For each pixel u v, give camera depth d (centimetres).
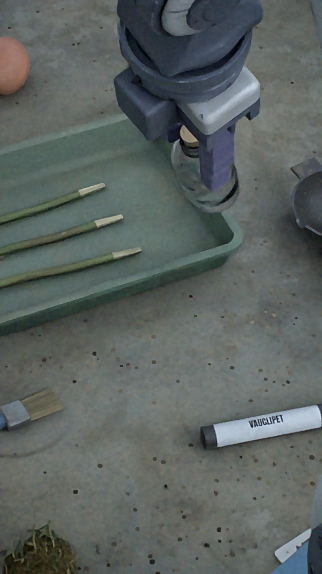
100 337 98.2
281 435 92.5
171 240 104.1
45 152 107.7
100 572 85.5
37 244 103.1
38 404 93.2
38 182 108.3
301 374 96.0
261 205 107.1
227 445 91.9
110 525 87.8
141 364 96.5
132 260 102.7
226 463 91.0
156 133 71.2
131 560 86.1
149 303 100.3
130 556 86.2
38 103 115.2
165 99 68.1
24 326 97.7
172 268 98.1
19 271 101.9
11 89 113.9
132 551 86.5
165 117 70.2
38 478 90.1
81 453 91.5
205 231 104.5
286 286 101.5
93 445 91.9
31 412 92.7
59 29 121.9
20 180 108.2
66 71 118.0
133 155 110.4
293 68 118.3
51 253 103.2
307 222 104.0
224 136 74.2
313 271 102.5
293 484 89.9
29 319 97.0
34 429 92.8
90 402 94.3
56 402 93.4
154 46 63.9
